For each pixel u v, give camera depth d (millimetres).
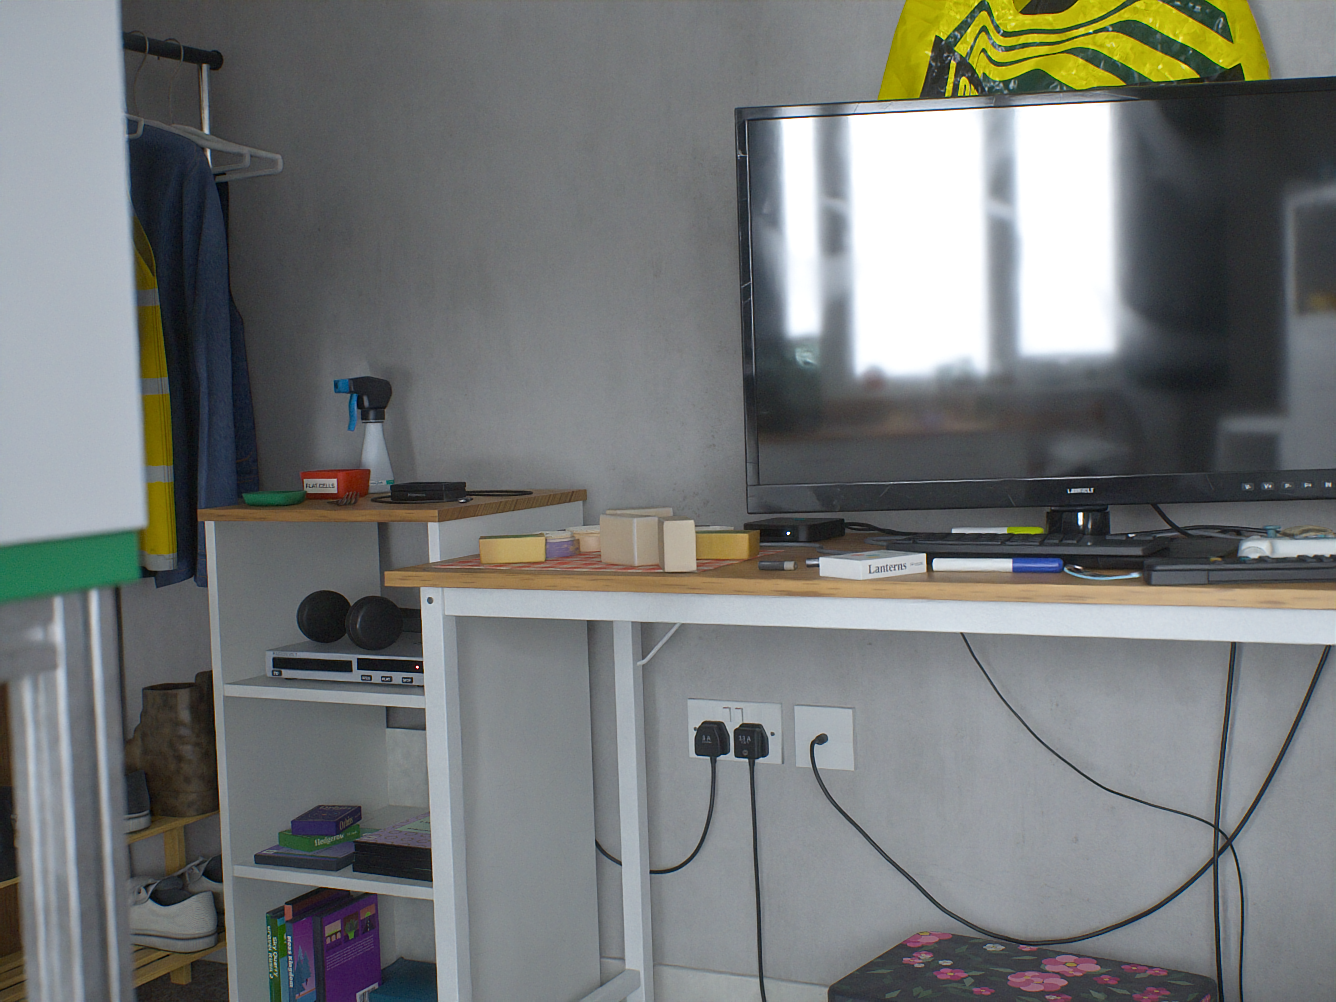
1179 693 2234
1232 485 1910
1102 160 1905
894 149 1930
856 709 2434
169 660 2989
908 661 2394
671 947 2592
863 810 2439
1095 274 1914
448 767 2069
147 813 2454
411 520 2226
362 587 2678
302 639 2550
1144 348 1913
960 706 2366
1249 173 1889
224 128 2856
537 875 2432
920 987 2064
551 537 2137
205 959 2982
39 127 888
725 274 2476
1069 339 1922
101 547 933
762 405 1965
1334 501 2135
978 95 1915
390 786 2735
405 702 2265
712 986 2548
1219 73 2050
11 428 872
